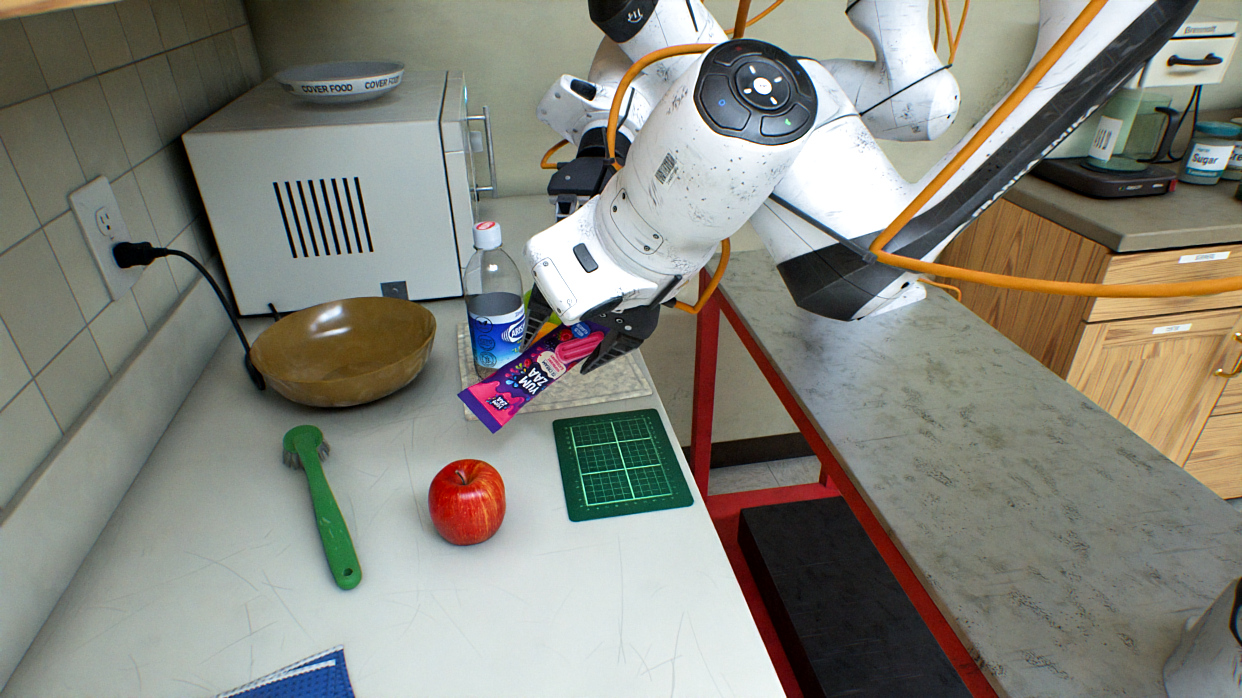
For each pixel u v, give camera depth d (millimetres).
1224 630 548
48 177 702
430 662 573
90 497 695
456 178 1044
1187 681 572
